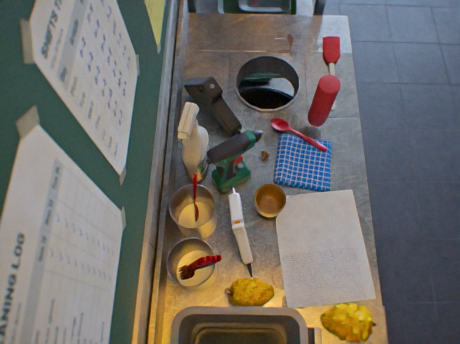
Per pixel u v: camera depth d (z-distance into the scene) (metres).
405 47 2.327
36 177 0.330
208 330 0.868
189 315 0.798
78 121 0.418
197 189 0.923
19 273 0.304
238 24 1.248
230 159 0.888
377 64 2.276
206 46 1.213
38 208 0.334
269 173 1.052
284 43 1.221
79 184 0.422
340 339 0.896
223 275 0.947
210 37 1.226
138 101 0.662
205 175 1.035
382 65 2.273
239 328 0.874
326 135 1.099
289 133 1.100
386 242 1.873
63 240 0.384
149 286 0.832
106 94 0.502
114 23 0.529
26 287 0.315
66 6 0.380
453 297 1.778
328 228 0.994
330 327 0.865
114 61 0.532
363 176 1.052
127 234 0.608
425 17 2.423
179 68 1.086
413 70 2.263
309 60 1.198
